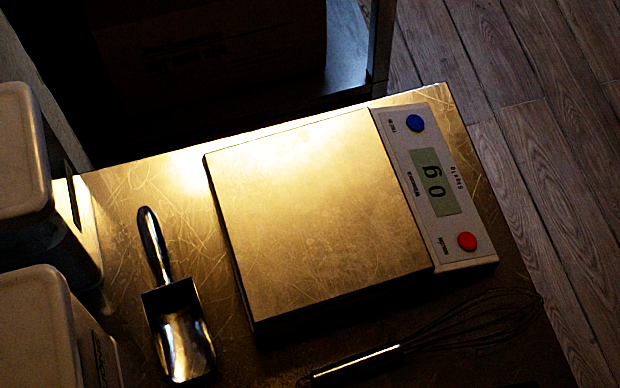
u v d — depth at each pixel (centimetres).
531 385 77.4
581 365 160.1
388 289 78.6
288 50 162.2
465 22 197.6
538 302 78.7
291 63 166.6
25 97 70.6
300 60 166.6
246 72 164.8
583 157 180.6
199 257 85.2
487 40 195.1
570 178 178.3
